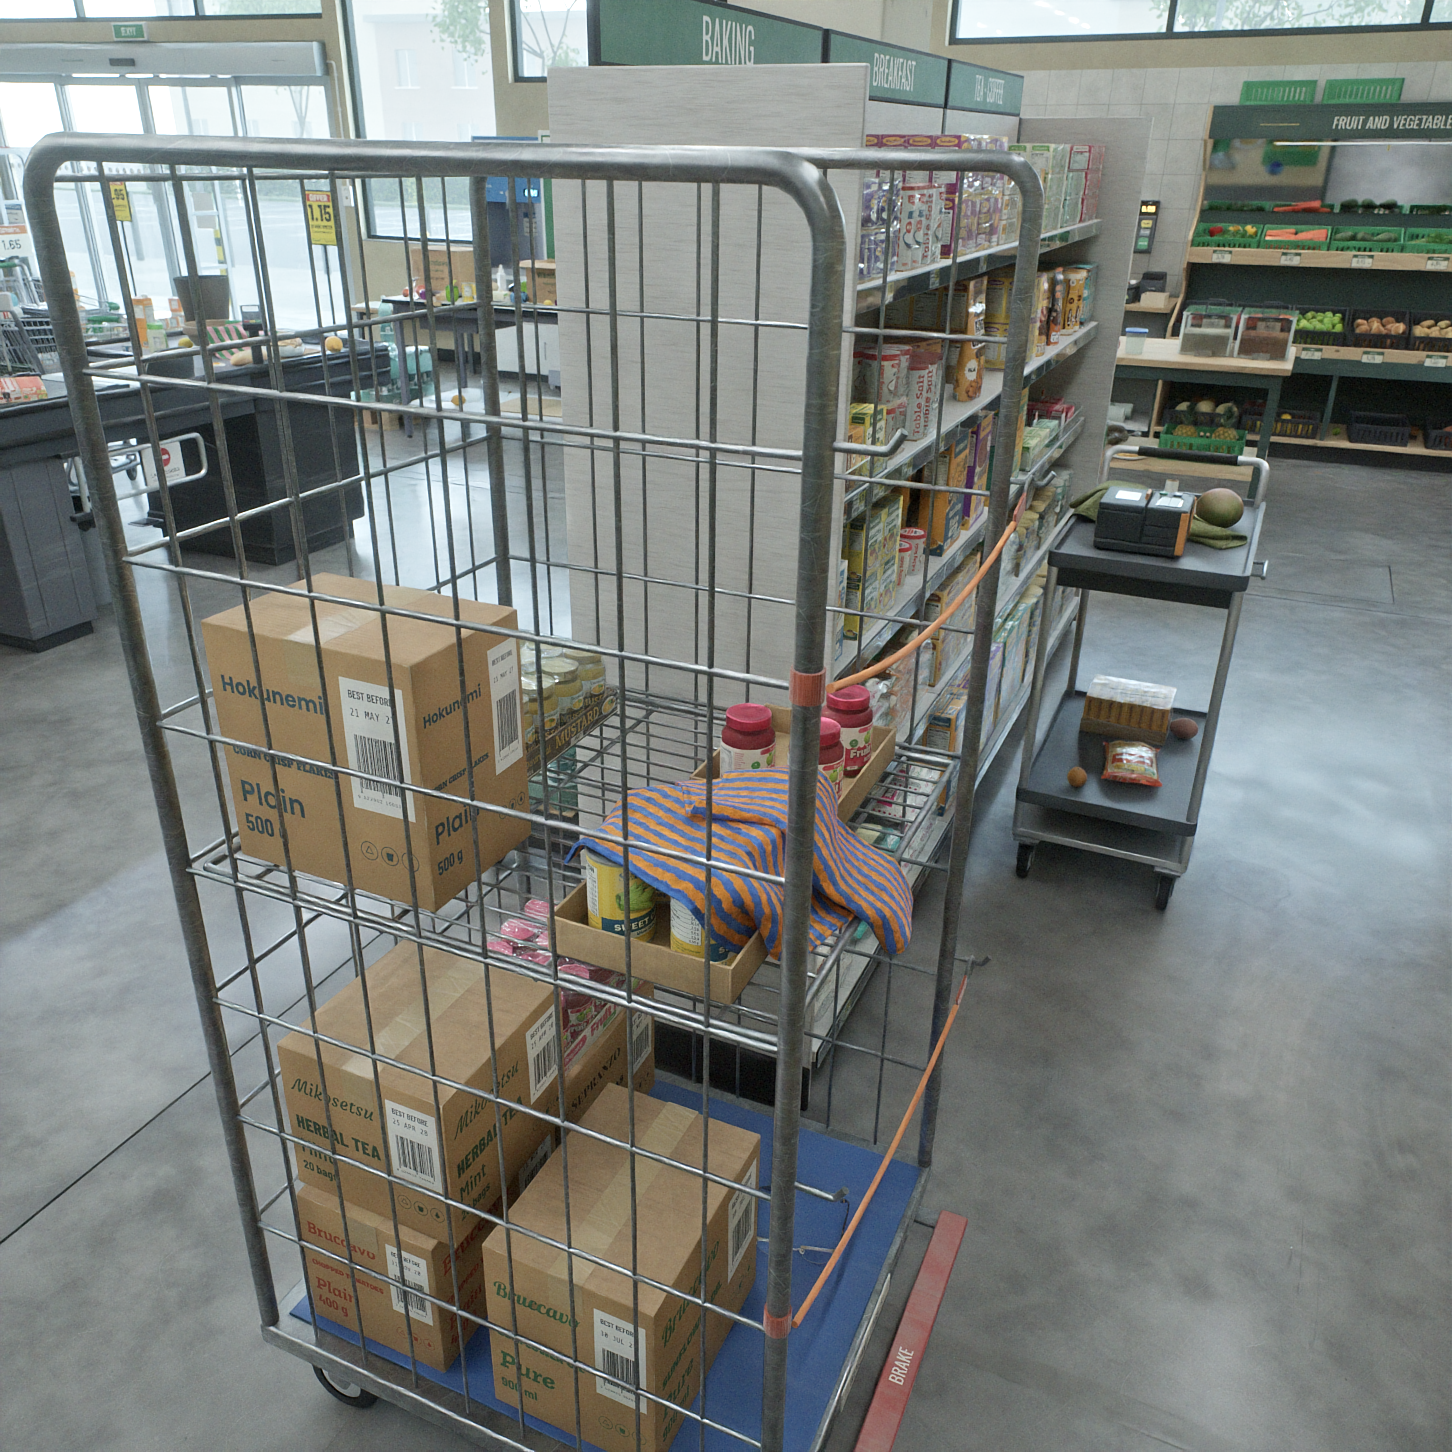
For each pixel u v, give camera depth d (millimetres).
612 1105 1763
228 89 10584
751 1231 1765
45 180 1121
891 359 2339
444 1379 1687
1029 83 8054
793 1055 1145
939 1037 1932
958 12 8132
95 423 1220
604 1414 1567
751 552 1749
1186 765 3291
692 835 1301
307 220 1436
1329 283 7771
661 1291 1480
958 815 1763
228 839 1388
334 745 1261
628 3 1884
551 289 7400
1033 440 3848
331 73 10149
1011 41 8068
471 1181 1599
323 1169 1660
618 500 1001
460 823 1374
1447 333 7340
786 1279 1274
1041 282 3456
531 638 1092
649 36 1957
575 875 2139
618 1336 1491
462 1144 1559
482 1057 1577
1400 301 7654
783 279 1791
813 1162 2050
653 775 2249
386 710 1275
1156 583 2968
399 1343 1712
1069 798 3076
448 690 1305
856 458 2200
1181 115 7772
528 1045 1669
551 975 1273
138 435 4669
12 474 4295
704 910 1210
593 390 1992
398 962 1757
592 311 1706
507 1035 1616
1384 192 7435
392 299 7556
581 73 1800
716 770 1649
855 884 1384
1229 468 6080
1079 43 7853
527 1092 1691
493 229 9598
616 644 2169
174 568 1250
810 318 869
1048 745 3391
